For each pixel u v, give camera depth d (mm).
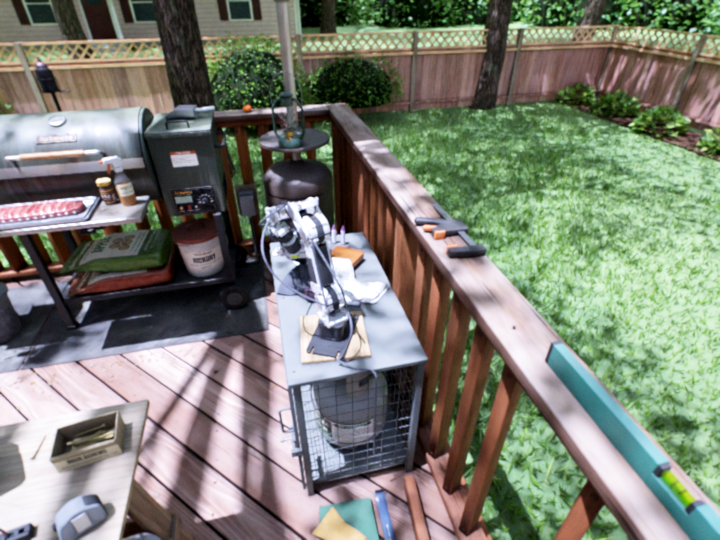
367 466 1645
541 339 935
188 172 2135
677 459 2421
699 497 646
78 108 7495
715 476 2330
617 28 8956
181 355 2279
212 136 2127
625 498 646
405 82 8583
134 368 2204
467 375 1216
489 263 1189
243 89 7012
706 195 5313
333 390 1602
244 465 1757
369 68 7909
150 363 2233
